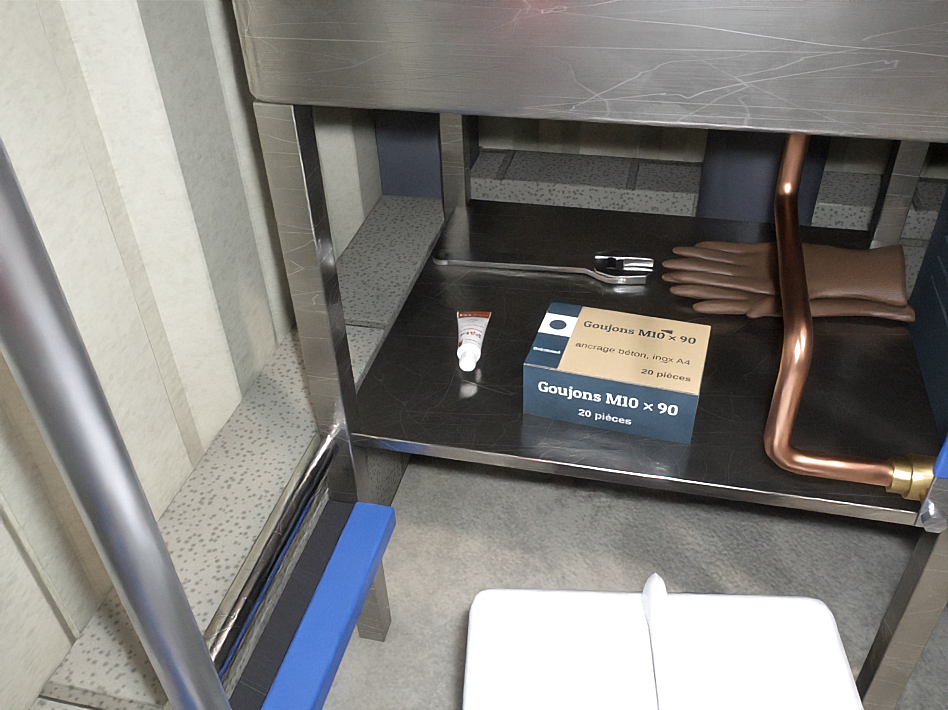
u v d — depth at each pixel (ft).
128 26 2.190
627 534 3.476
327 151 3.717
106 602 2.303
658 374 2.357
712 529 3.482
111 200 2.371
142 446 2.429
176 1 2.339
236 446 2.773
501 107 1.737
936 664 2.972
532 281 3.106
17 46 1.803
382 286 3.505
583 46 1.625
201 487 2.632
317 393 2.396
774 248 3.063
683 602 1.852
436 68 1.719
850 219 3.956
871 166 4.159
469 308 2.982
